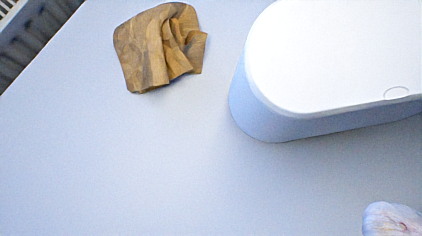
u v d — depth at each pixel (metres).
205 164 0.621
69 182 0.619
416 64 0.411
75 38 0.642
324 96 0.412
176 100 0.631
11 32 0.723
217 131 0.626
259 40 0.402
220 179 0.618
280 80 0.408
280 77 0.408
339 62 0.408
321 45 0.405
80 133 0.627
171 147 0.624
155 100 0.631
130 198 0.616
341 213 0.612
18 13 0.703
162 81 0.575
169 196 0.616
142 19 0.590
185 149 0.623
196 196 0.616
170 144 0.624
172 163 0.621
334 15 0.401
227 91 0.632
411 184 0.616
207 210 0.614
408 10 0.403
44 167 0.622
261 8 0.645
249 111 0.491
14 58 0.785
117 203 0.616
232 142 0.624
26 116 0.630
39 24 0.775
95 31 0.643
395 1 0.402
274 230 0.610
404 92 0.416
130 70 0.619
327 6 0.400
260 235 0.609
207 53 0.638
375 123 0.588
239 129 0.626
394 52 0.409
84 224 0.613
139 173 0.620
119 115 0.629
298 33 0.403
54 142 0.626
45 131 0.627
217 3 0.646
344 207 0.613
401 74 0.412
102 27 0.644
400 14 0.404
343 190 0.615
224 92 0.632
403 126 0.625
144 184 0.618
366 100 0.414
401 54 0.409
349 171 0.618
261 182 0.617
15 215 0.615
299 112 0.414
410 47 0.409
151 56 0.575
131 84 0.623
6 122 0.629
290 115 0.418
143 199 0.616
